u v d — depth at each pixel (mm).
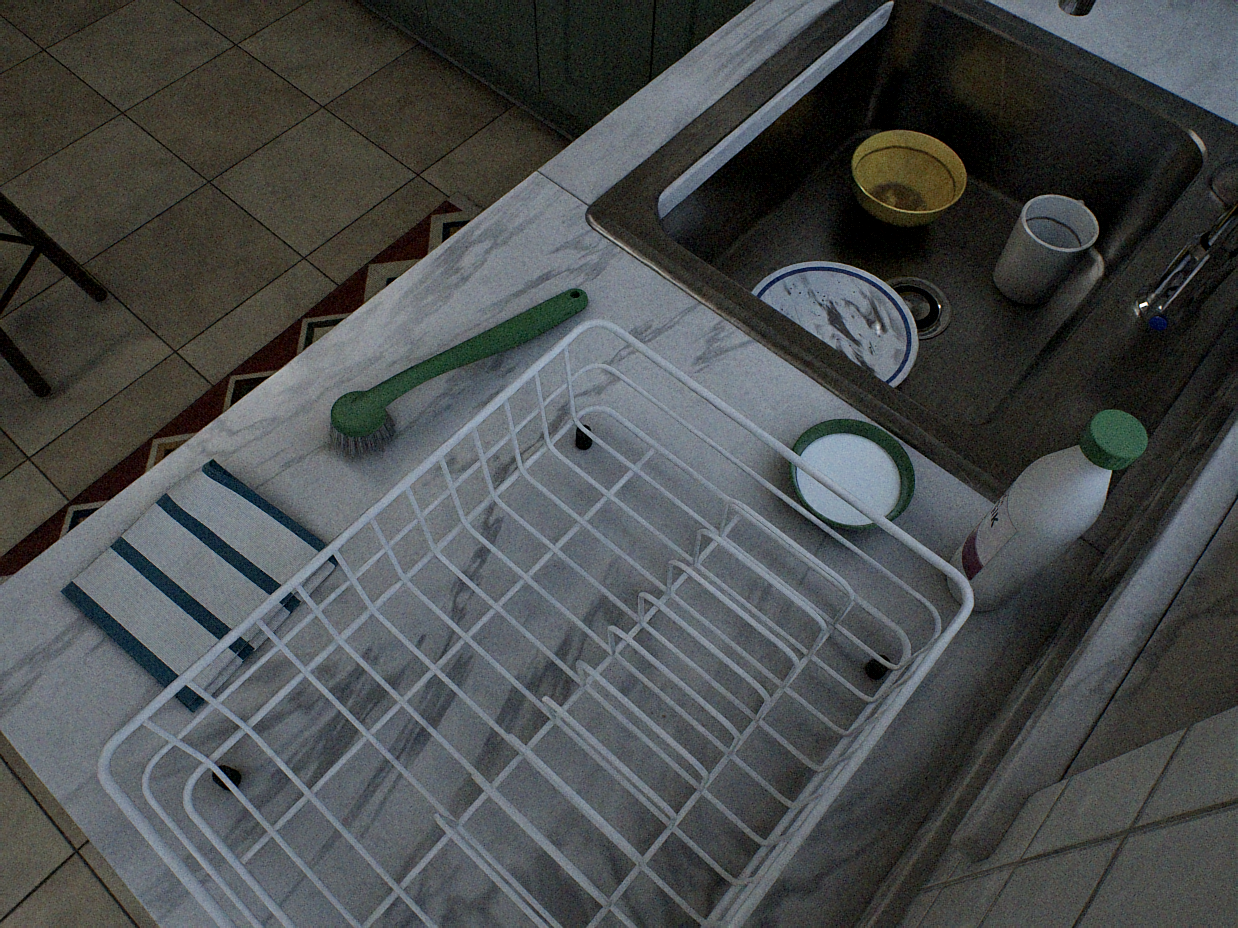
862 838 617
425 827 616
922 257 1081
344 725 647
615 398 780
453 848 610
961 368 1007
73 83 2260
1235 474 579
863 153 1091
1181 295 728
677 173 902
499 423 766
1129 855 322
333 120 2212
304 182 2115
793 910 595
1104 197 1046
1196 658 522
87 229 2038
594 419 769
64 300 1944
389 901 576
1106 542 723
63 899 1404
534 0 1854
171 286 1966
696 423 769
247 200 2086
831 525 701
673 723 651
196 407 1813
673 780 633
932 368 1006
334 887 598
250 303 1948
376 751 639
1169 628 530
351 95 2255
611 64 1830
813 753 643
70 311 1931
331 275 1987
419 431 761
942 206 1036
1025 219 1023
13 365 1738
